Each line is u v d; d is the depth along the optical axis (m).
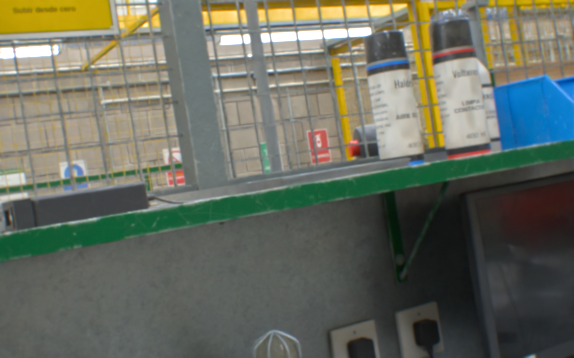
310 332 1.187
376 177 0.977
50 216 0.797
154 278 1.077
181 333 1.089
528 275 1.188
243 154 6.452
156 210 0.837
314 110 6.812
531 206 1.204
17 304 0.989
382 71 1.153
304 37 5.146
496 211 1.165
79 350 1.021
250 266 1.148
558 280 1.220
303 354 1.178
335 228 1.222
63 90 5.789
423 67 1.366
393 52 1.152
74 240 0.793
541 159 1.115
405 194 1.292
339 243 1.224
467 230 1.147
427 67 3.795
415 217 1.298
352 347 1.193
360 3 3.643
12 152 5.588
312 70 6.843
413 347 1.263
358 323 1.218
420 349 1.269
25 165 5.617
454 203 1.340
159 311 1.076
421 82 3.811
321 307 1.199
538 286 1.197
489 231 1.155
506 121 1.292
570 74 1.622
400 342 1.257
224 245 1.130
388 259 1.266
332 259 1.215
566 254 1.234
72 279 1.024
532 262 1.194
